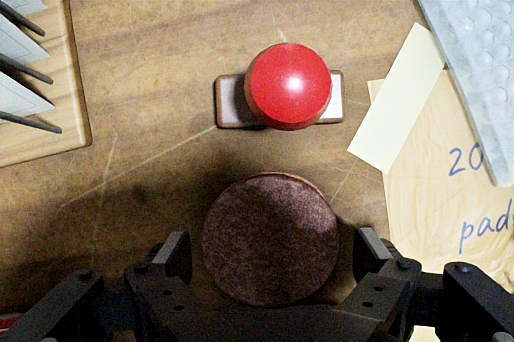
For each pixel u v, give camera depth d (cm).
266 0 18.8
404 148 19.5
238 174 19.8
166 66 19.3
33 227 20.4
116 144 19.8
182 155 19.8
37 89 18.4
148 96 19.5
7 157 18.8
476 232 19.9
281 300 19.1
